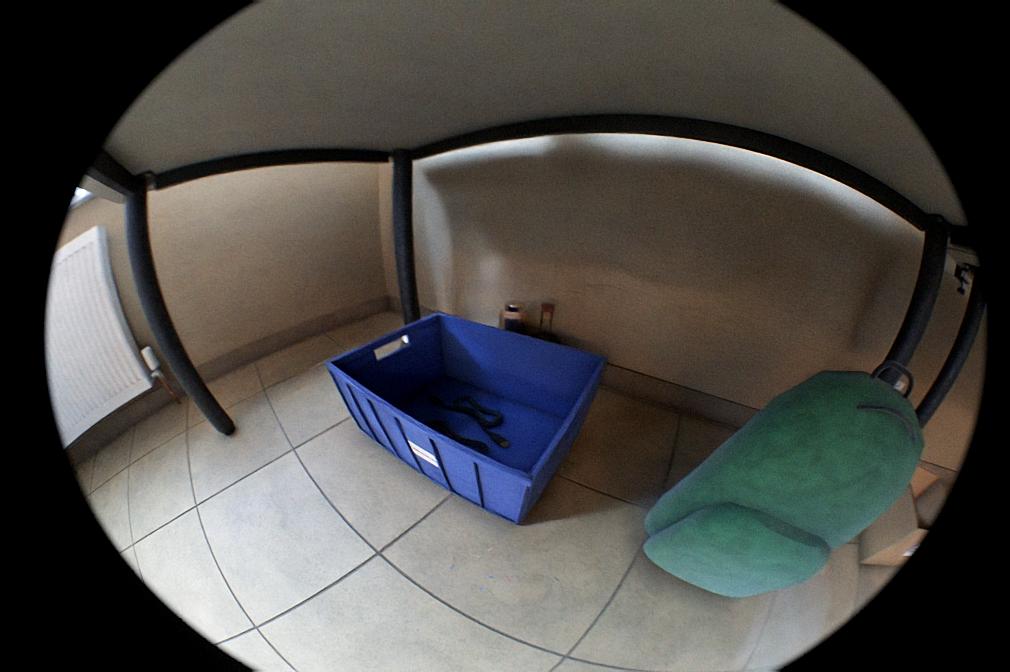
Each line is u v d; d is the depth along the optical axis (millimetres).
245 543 153
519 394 596
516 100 264
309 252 752
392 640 95
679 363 562
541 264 656
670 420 561
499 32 91
